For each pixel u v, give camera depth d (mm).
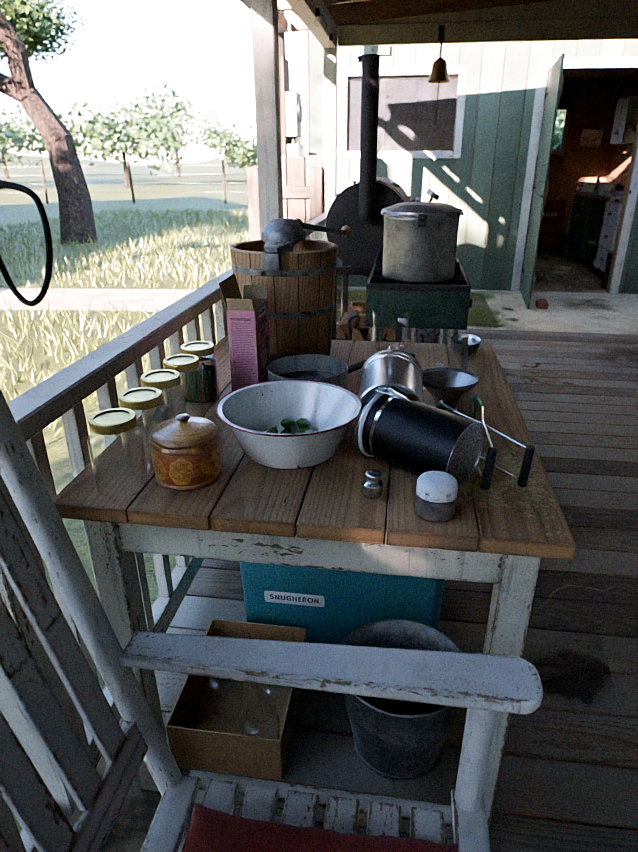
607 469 2613
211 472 987
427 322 2435
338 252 3279
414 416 965
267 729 1417
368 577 1517
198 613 1795
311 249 1610
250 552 983
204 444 962
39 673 644
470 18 3911
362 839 755
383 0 3930
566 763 1339
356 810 821
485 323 4949
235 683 1543
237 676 745
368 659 756
